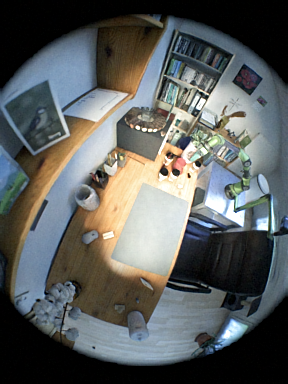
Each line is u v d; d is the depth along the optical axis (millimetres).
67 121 266
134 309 524
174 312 1071
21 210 163
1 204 127
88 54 210
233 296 1181
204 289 648
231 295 1207
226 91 1014
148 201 814
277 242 1047
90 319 849
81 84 296
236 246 671
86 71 269
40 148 212
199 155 704
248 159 629
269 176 1694
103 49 214
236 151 624
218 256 755
